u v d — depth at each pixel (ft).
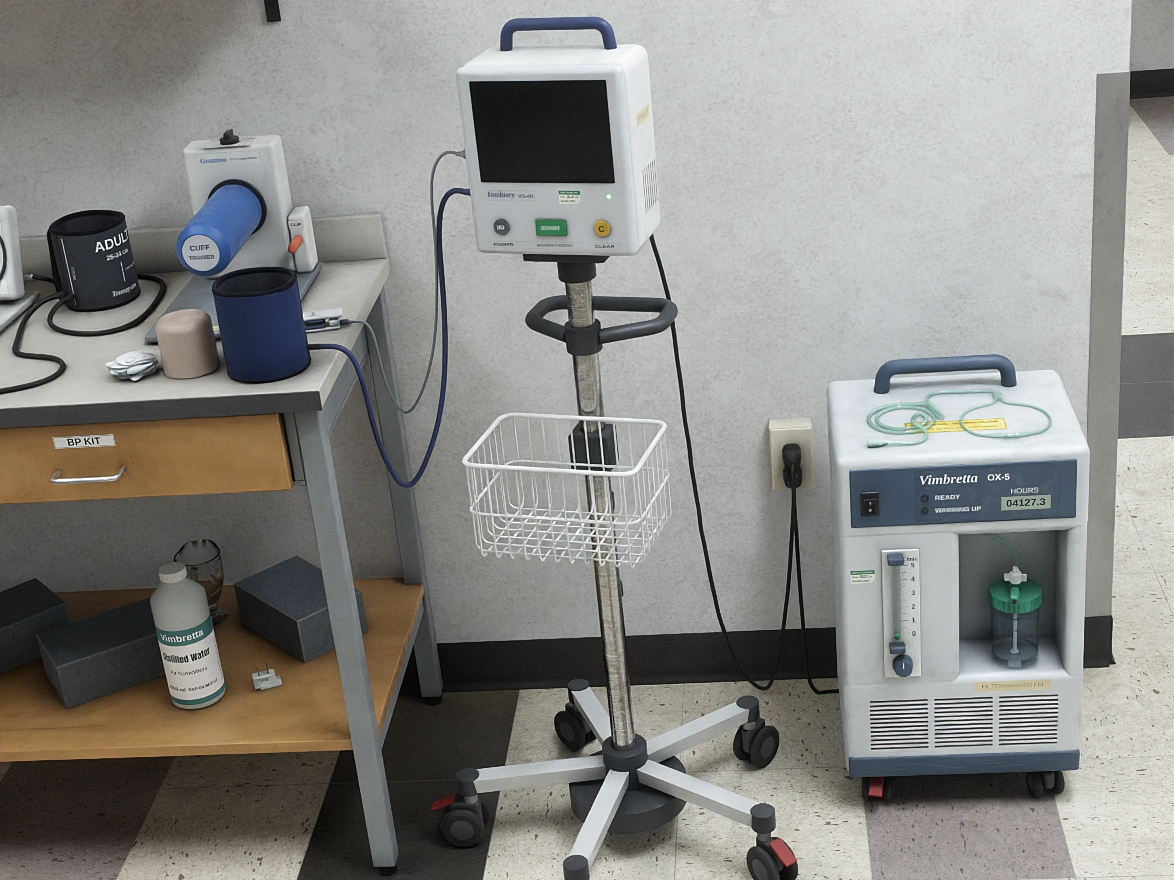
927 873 9.082
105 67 9.545
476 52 9.368
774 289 9.804
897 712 9.279
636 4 9.202
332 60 9.441
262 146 9.228
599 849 9.499
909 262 9.683
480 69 7.757
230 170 9.291
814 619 10.666
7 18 9.470
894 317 9.823
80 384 8.519
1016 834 9.296
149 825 10.055
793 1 9.139
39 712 9.625
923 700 9.245
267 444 8.349
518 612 10.792
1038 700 9.196
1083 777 9.679
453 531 10.589
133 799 10.297
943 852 9.219
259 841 9.830
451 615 10.835
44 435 8.414
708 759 10.144
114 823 10.102
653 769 9.340
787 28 9.199
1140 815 9.343
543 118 7.743
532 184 7.899
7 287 9.438
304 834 9.851
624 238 7.872
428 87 9.465
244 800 10.190
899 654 9.119
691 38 9.256
